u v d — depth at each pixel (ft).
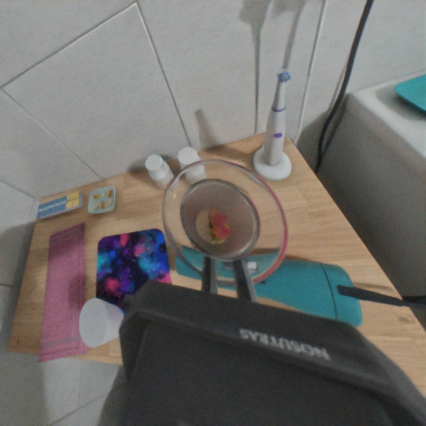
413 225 1.184
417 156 1.024
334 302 0.865
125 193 1.933
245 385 0.238
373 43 1.087
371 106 1.212
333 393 0.221
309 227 1.182
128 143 1.731
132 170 2.059
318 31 0.884
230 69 1.205
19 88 1.307
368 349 0.250
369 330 0.908
